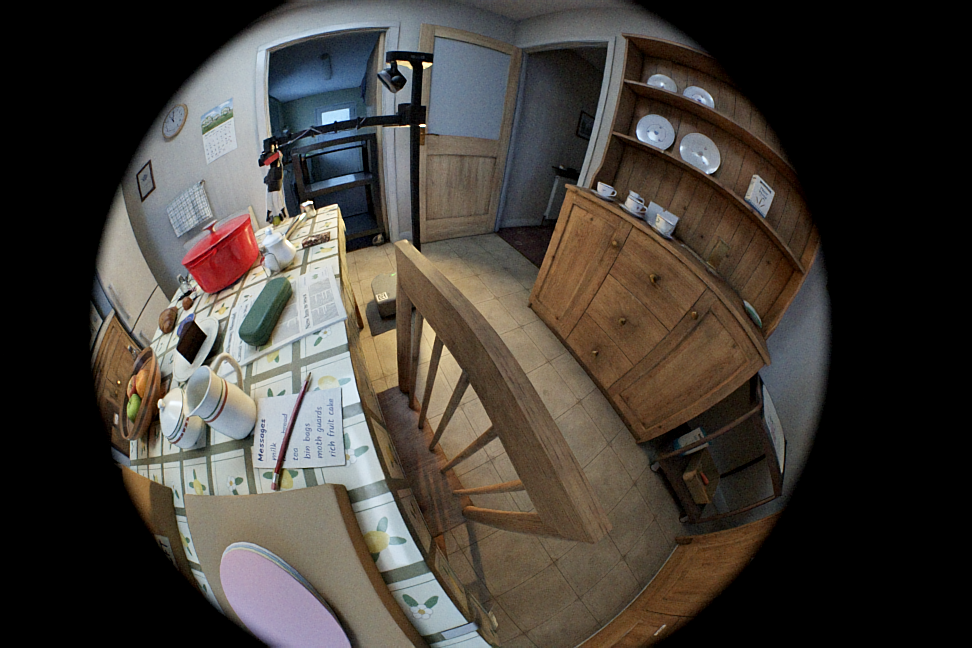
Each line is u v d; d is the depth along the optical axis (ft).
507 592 1.442
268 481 0.525
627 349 2.815
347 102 8.877
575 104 4.557
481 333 0.594
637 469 2.571
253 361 0.863
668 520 1.742
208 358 0.804
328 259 1.514
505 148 5.087
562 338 4.288
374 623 0.199
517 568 1.711
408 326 1.287
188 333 0.693
